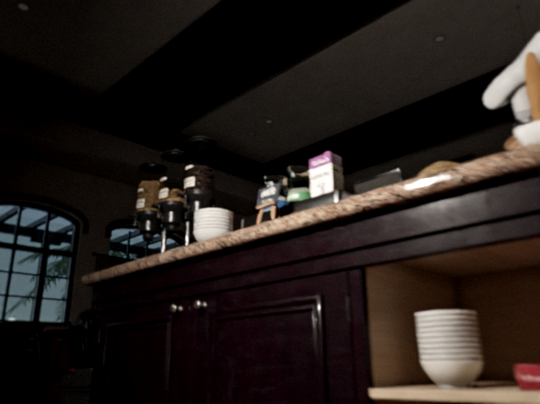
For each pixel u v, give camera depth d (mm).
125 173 8160
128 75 6172
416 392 1085
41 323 7009
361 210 1230
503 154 1000
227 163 8373
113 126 6990
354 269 1277
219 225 1774
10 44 5586
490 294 1561
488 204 1041
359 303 1243
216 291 1642
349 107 7083
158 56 5693
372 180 1984
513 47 5790
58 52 5741
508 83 1746
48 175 7621
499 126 7733
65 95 6491
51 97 6341
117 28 5352
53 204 7519
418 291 1455
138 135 7275
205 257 1703
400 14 5210
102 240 8011
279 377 1374
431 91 6701
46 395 3996
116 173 8153
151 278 1919
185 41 5310
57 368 7033
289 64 5637
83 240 7777
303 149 8371
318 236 1358
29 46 5626
